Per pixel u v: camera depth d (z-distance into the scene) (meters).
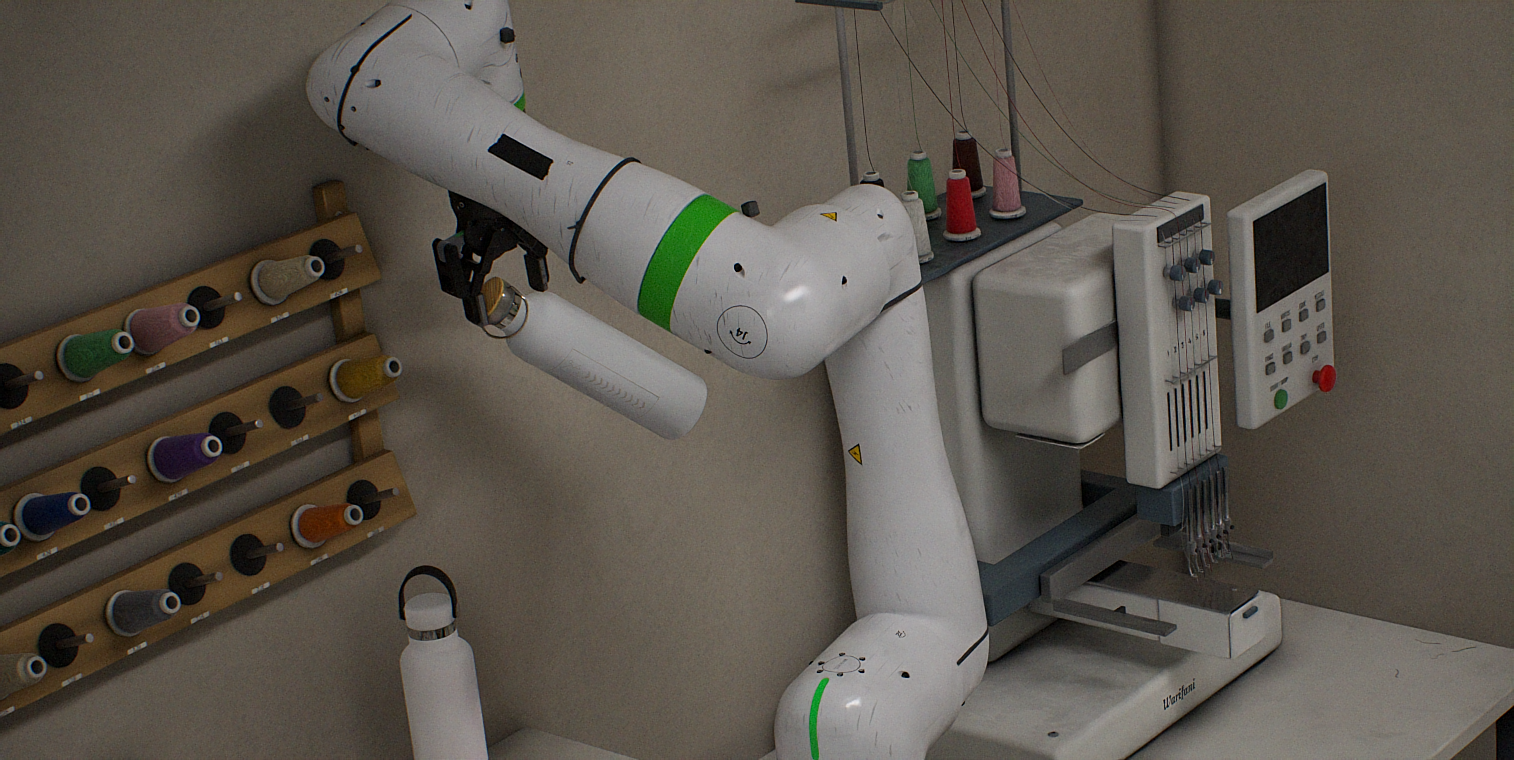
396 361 3.056
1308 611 4.005
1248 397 3.758
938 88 3.873
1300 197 3.760
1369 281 4.172
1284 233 3.743
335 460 3.169
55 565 2.910
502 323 3.137
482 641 3.384
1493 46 3.942
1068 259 3.564
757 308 2.741
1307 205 3.776
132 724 3.014
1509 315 4.061
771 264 2.752
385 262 3.180
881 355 2.939
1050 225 3.695
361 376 3.063
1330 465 4.312
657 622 3.612
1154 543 3.774
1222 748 3.673
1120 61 4.184
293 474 3.127
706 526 3.654
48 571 2.905
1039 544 3.671
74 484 2.867
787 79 3.639
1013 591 3.584
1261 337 3.743
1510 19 3.915
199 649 3.066
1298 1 4.091
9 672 2.771
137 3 2.880
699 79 3.516
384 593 3.255
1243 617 3.595
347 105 2.840
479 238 3.074
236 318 2.974
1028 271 3.536
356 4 3.092
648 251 2.762
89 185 2.870
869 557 3.012
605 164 2.803
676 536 3.614
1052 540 3.679
